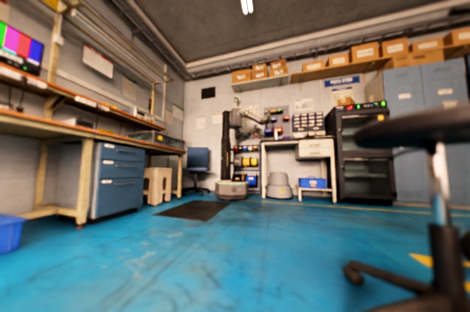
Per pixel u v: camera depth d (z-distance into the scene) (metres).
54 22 1.376
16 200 1.222
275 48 2.973
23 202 1.256
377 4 2.321
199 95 3.429
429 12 2.279
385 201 1.902
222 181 2.190
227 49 3.207
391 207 1.798
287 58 2.803
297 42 2.830
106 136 1.189
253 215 1.420
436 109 0.316
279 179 2.329
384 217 1.396
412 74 1.933
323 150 2.078
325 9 2.399
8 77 1.064
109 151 1.224
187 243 0.863
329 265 0.672
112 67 1.862
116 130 2.008
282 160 2.762
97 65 1.703
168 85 3.022
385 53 2.226
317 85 2.688
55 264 0.661
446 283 0.370
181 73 3.260
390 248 0.828
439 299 0.367
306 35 2.819
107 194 1.204
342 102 2.203
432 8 2.248
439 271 0.380
